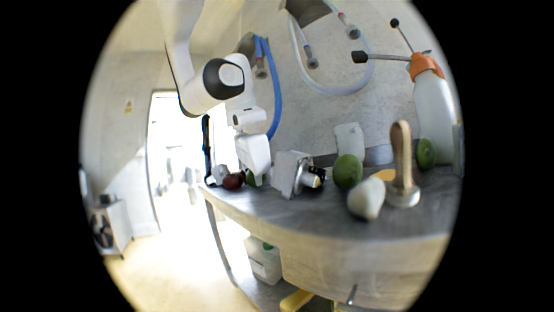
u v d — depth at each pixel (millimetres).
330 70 450
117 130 663
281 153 220
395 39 159
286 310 247
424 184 64
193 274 601
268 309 290
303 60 546
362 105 371
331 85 462
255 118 248
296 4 400
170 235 1118
